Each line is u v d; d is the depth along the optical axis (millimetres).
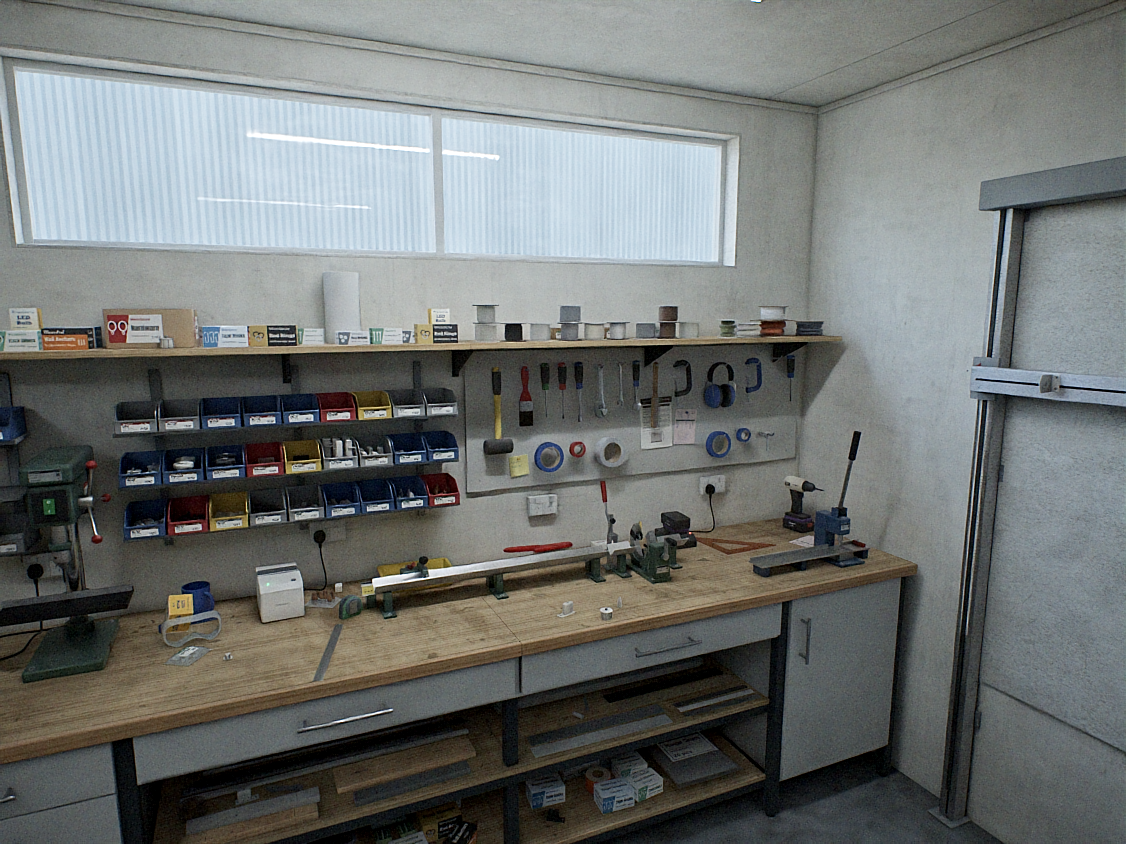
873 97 2778
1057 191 2062
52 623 2163
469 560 2689
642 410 2879
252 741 1793
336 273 2227
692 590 2423
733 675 2726
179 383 2208
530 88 2520
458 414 2587
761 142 2946
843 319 2990
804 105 2988
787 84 2720
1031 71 2230
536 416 2694
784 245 3070
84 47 1991
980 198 2275
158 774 1714
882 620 2678
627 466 2890
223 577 2343
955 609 2599
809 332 2922
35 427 2073
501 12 2064
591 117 2628
